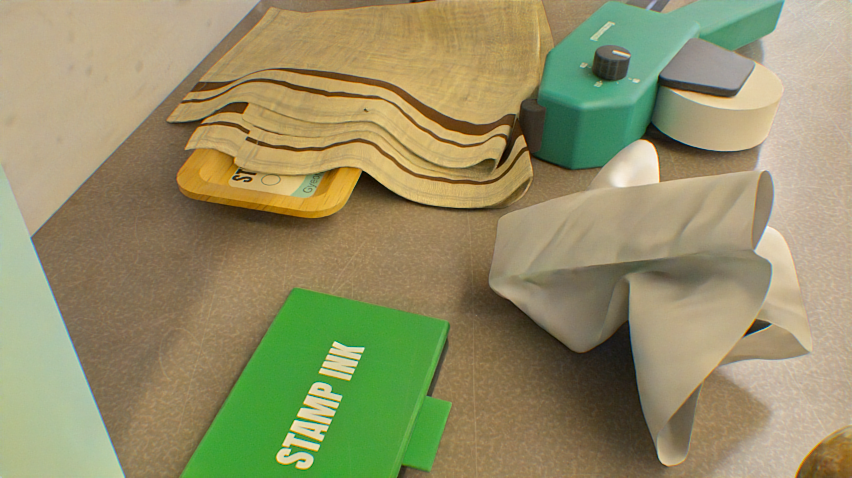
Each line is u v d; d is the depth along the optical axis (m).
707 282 0.263
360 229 0.376
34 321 0.179
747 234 0.237
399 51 0.511
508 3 0.482
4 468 0.179
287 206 0.360
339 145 0.401
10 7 0.330
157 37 0.448
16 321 0.171
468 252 0.365
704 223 0.249
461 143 0.426
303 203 0.362
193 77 0.487
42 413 0.186
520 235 0.311
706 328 0.253
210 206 0.387
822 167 0.426
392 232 0.375
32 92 0.352
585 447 0.283
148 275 0.348
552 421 0.292
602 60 0.404
